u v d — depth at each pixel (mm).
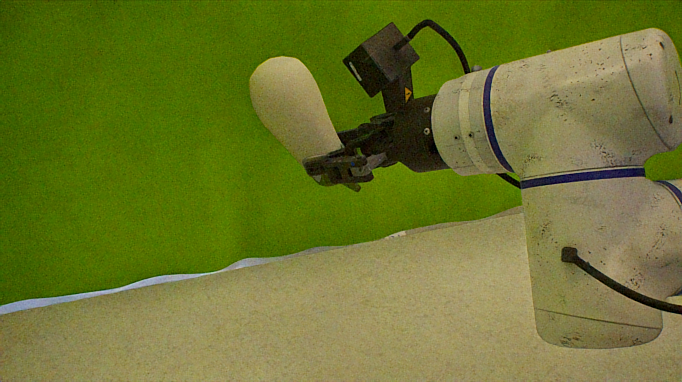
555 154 530
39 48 753
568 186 524
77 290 925
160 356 818
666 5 977
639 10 962
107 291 1137
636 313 511
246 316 878
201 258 947
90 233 884
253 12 803
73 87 784
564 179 525
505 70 573
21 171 821
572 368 783
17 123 790
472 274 942
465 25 896
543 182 538
